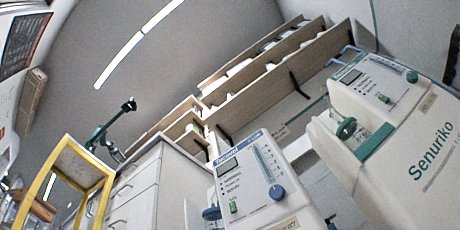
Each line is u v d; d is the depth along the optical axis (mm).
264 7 2011
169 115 1970
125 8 1606
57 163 650
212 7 1891
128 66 2044
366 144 266
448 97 152
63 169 684
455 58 205
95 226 491
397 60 783
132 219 485
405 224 136
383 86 304
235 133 1403
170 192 590
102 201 608
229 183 424
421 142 178
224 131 1349
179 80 2361
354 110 381
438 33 342
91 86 2015
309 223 246
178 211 555
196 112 1697
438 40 365
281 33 1612
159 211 478
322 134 387
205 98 1543
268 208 317
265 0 1954
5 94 844
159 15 1755
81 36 1584
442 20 271
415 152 180
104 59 1879
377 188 212
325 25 1356
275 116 1251
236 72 1470
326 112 519
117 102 2282
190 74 2351
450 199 83
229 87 1535
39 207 886
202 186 821
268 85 1202
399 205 160
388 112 264
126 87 2200
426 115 189
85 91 2020
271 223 295
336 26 1024
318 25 1346
